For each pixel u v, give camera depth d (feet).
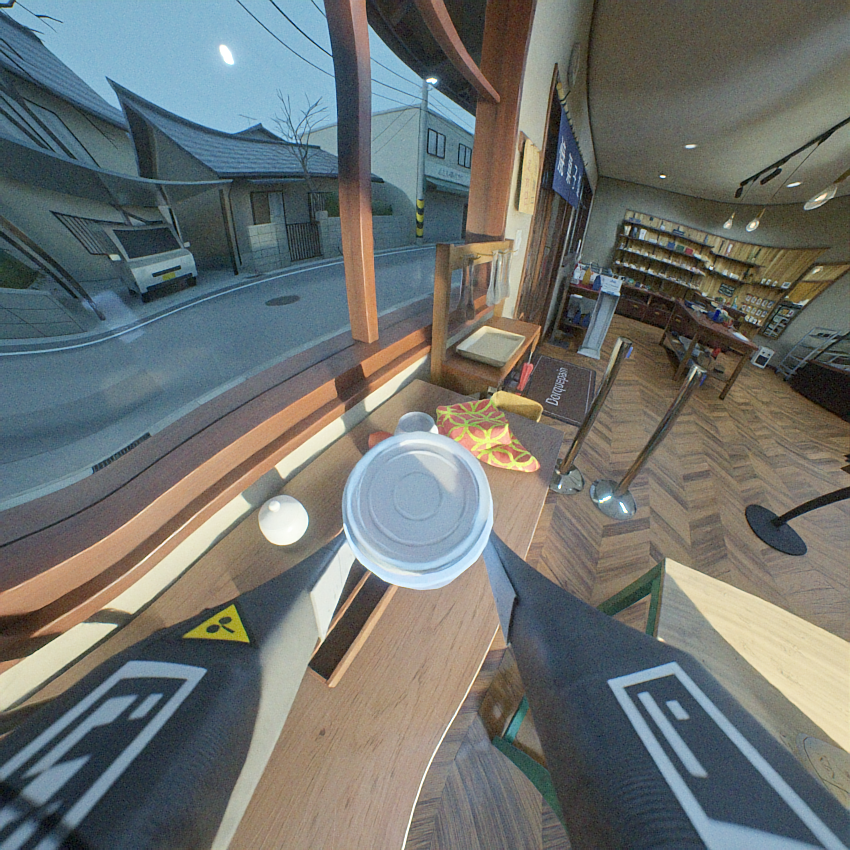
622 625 0.192
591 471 5.803
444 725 0.789
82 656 0.819
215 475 1.202
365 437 2.028
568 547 4.411
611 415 7.508
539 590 0.256
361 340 2.213
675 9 3.433
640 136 6.560
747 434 7.236
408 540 0.312
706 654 1.062
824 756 0.837
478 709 2.591
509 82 2.221
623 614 3.476
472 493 0.349
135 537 0.860
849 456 3.467
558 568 4.120
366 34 1.022
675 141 6.362
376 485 0.347
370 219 1.682
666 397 8.596
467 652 1.026
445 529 0.322
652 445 4.160
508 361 2.754
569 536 4.576
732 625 1.159
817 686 1.001
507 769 2.080
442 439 0.385
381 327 2.473
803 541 4.140
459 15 3.728
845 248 9.762
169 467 1.079
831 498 3.610
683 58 4.005
